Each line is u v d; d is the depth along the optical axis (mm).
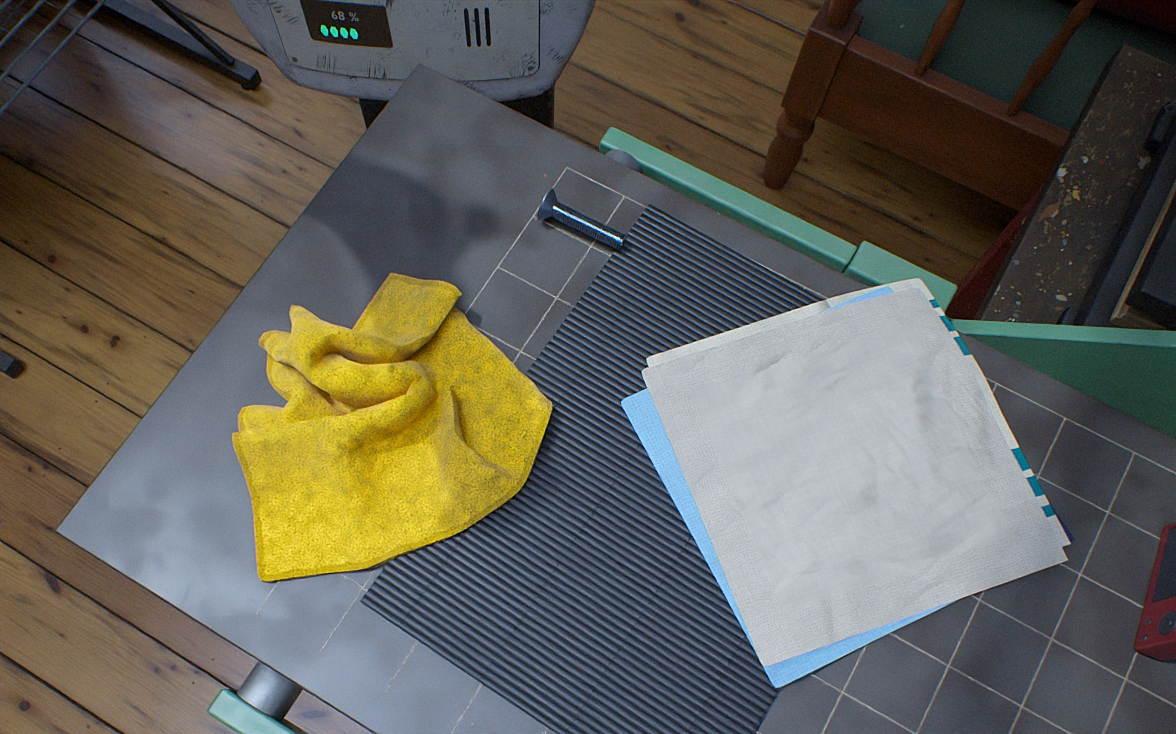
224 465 585
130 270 1607
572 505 572
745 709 536
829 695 543
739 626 550
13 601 1439
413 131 657
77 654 1415
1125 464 584
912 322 605
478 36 689
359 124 1692
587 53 1737
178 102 1708
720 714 535
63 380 1547
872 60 1302
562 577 559
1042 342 624
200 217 1637
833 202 1643
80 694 1397
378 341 554
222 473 583
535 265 626
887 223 1630
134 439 590
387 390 552
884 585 556
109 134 1688
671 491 573
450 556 563
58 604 1437
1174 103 955
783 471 574
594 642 548
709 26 1755
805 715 539
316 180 1658
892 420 583
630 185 644
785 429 582
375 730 538
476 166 649
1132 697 542
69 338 1569
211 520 574
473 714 540
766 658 541
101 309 1585
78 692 1398
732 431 581
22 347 1577
